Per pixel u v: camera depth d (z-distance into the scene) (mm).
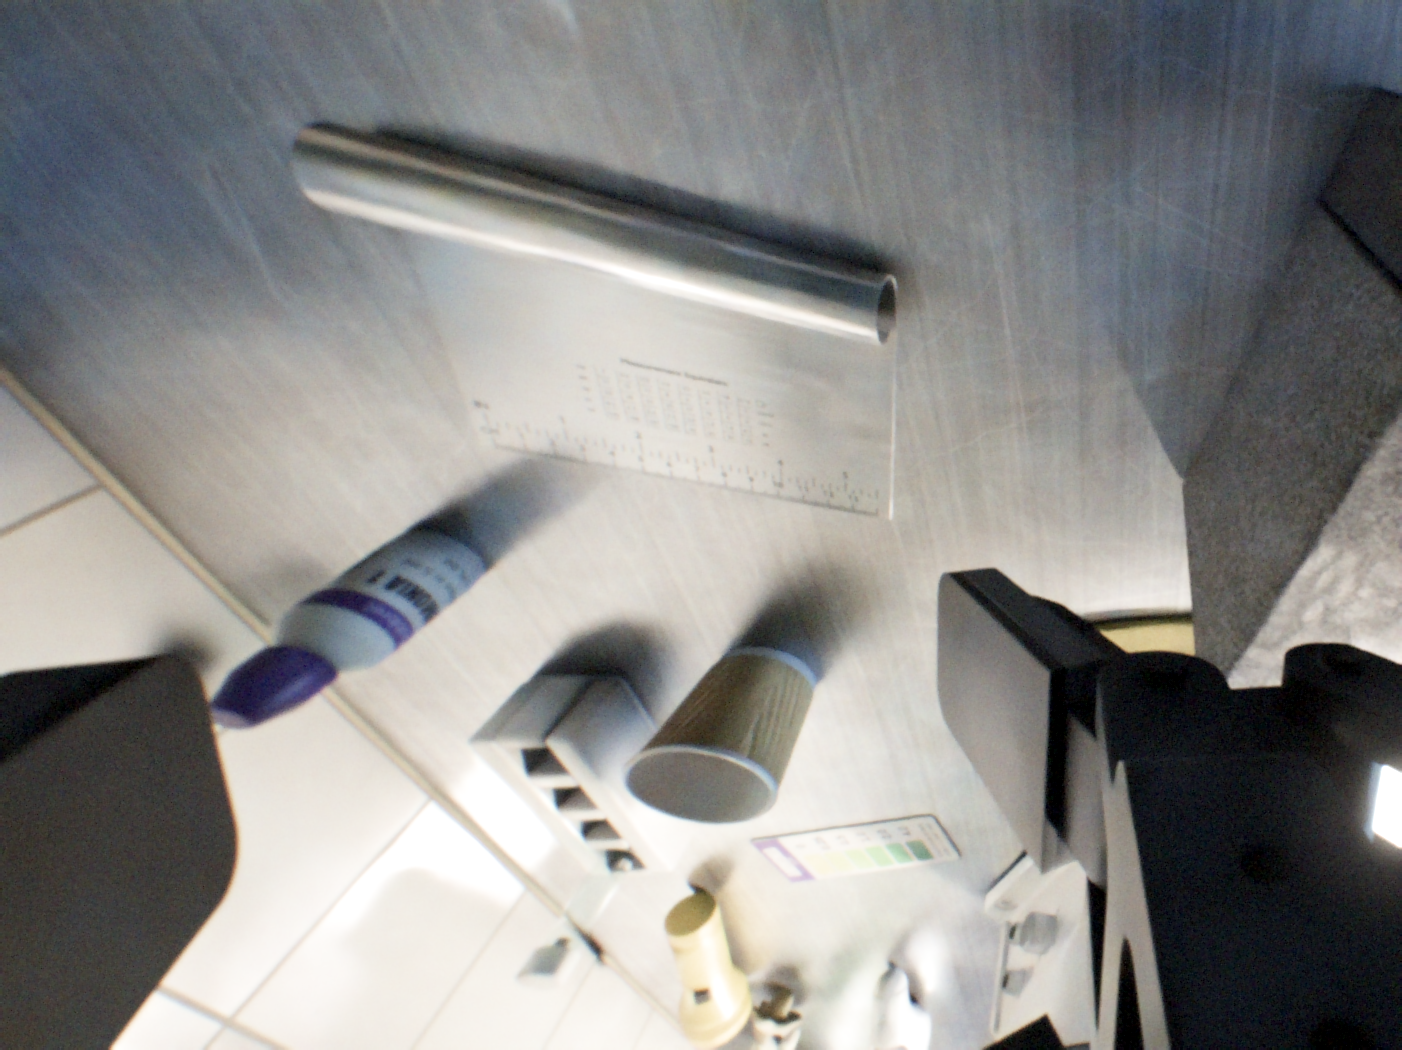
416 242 222
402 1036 378
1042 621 74
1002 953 497
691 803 322
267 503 274
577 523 291
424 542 281
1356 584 177
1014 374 266
